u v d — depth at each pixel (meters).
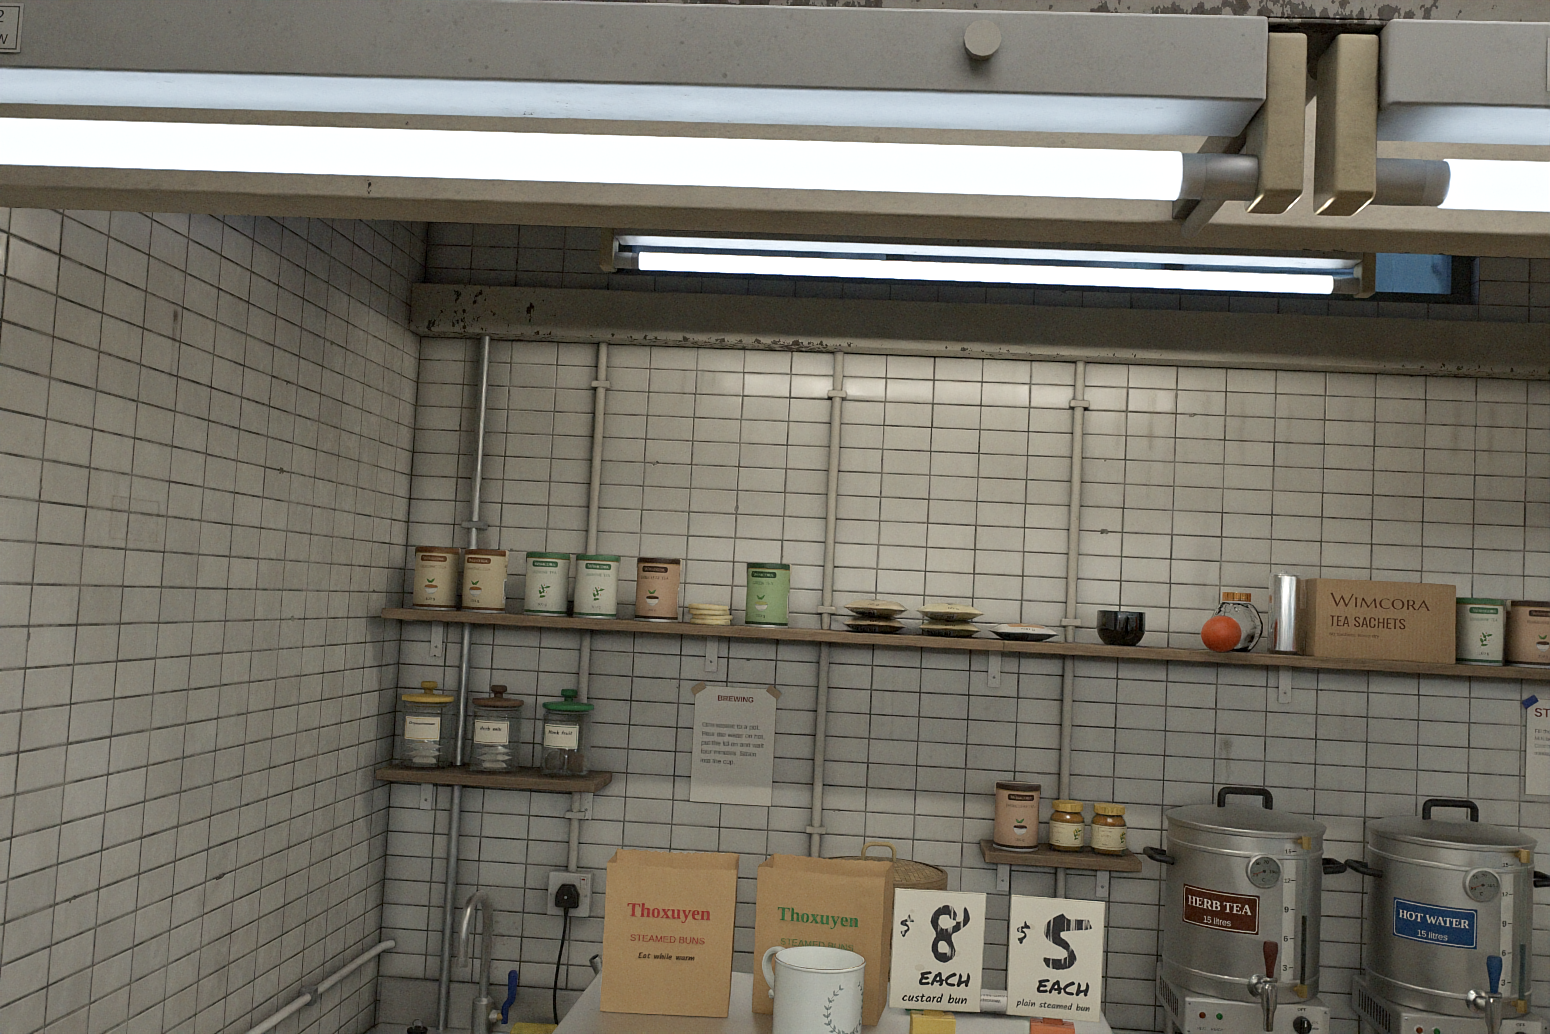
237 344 2.169
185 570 2.041
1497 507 2.833
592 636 2.938
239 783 2.246
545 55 0.813
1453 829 2.560
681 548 2.937
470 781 2.759
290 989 2.484
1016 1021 1.465
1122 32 0.791
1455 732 2.811
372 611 2.796
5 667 1.631
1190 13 0.801
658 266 2.356
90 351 1.774
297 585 2.433
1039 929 1.292
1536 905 2.780
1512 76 0.776
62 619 1.740
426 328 2.926
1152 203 1.218
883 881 1.430
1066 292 2.918
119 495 1.856
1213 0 0.800
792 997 1.315
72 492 1.749
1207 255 2.277
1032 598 2.883
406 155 0.834
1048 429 2.902
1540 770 2.793
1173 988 2.614
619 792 2.914
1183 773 2.841
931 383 2.924
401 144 0.833
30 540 1.668
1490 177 0.790
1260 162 0.796
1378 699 2.825
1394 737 2.818
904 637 2.691
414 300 2.932
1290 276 2.285
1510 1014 2.489
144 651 1.938
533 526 2.961
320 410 2.496
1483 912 2.489
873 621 2.735
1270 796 2.658
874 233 1.295
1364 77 0.792
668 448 2.952
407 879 2.931
